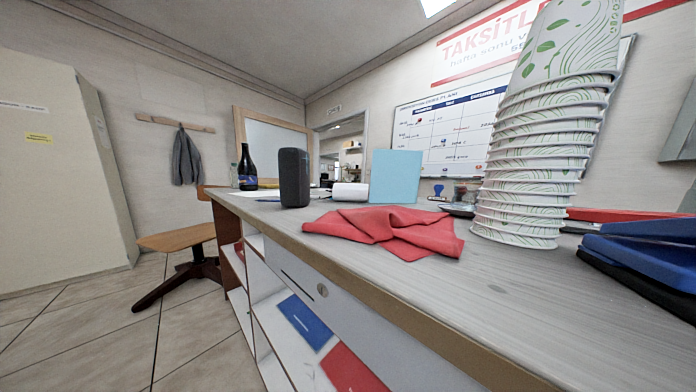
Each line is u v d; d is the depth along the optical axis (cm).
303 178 34.2
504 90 102.6
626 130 77.5
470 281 11.0
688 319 8.1
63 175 96.9
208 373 60.5
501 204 18.1
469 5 105.9
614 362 6.2
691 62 66.3
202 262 110.7
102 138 113.9
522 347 6.7
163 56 140.7
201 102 163.5
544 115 15.0
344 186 44.5
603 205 84.3
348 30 126.9
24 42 99.8
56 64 90.0
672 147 68.5
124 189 137.2
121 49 125.0
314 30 127.7
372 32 128.2
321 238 18.1
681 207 71.2
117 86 126.4
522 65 16.6
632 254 10.9
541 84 15.0
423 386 11.4
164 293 94.7
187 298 96.8
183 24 125.3
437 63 126.0
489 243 17.9
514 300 9.3
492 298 9.5
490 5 102.3
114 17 119.1
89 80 117.4
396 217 18.7
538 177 15.8
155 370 61.0
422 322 8.7
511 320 8.0
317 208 35.7
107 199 109.9
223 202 46.3
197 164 162.8
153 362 63.6
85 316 83.1
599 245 13.1
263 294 56.1
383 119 163.9
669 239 10.8
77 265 105.6
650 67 71.9
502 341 6.9
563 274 12.2
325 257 14.4
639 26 72.4
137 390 55.3
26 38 100.0
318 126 234.7
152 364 62.9
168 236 101.1
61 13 106.4
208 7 112.1
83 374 59.3
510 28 98.2
